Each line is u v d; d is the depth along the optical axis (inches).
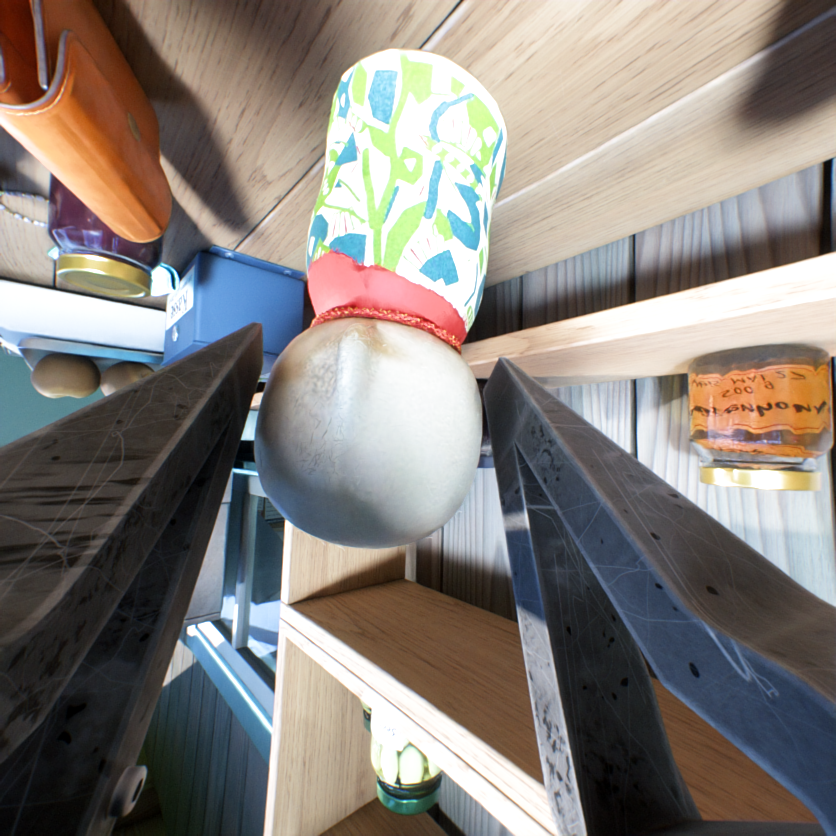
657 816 2.56
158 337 27.62
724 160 13.56
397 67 3.26
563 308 20.99
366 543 3.10
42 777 2.03
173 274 22.39
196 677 61.58
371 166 3.21
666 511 2.35
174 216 17.38
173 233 18.75
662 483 2.56
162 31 9.94
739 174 14.22
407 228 3.12
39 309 24.44
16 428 43.43
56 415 45.24
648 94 11.15
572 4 9.07
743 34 9.79
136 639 2.26
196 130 12.72
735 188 14.93
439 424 2.90
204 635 59.91
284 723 22.25
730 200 16.15
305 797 22.84
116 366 28.24
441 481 2.94
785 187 15.03
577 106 11.48
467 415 3.14
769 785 11.55
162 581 2.38
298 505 2.91
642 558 2.07
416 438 2.80
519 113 11.71
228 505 42.46
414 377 2.87
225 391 2.57
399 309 3.20
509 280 23.69
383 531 2.95
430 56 3.26
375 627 19.91
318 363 2.88
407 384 2.83
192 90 11.37
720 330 10.60
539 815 10.93
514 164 13.69
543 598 2.85
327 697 23.80
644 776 2.62
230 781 48.80
